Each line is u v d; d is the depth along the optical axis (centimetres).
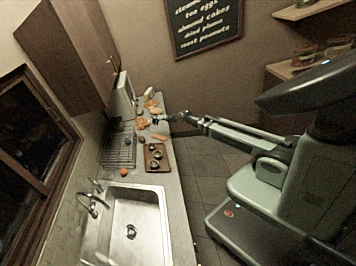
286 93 27.4
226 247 104.0
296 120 105.8
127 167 111.8
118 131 142.5
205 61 133.9
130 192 103.9
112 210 108.8
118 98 142.7
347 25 94.1
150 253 81.9
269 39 110.5
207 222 108.8
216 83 142.4
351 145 29.2
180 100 166.6
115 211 109.1
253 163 68.4
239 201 64.0
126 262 84.4
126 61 159.7
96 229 91.7
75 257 84.9
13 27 84.3
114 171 117.7
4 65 74.1
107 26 140.9
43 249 69.2
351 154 29.0
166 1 115.5
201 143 179.6
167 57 142.9
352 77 22.7
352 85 22.7
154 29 132.0
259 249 88.4
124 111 150.6
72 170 100.0
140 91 177.2
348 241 39.6
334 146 30.6
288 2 96.4
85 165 113.3
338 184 33.4
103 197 105.5
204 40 122.8
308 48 97.0
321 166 33.9
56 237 76.8
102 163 128.4
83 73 82.1
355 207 33.9
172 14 119.3
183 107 170.8
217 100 152.3
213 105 157.1
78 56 76.5
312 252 47.9
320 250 45.1
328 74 24.1
